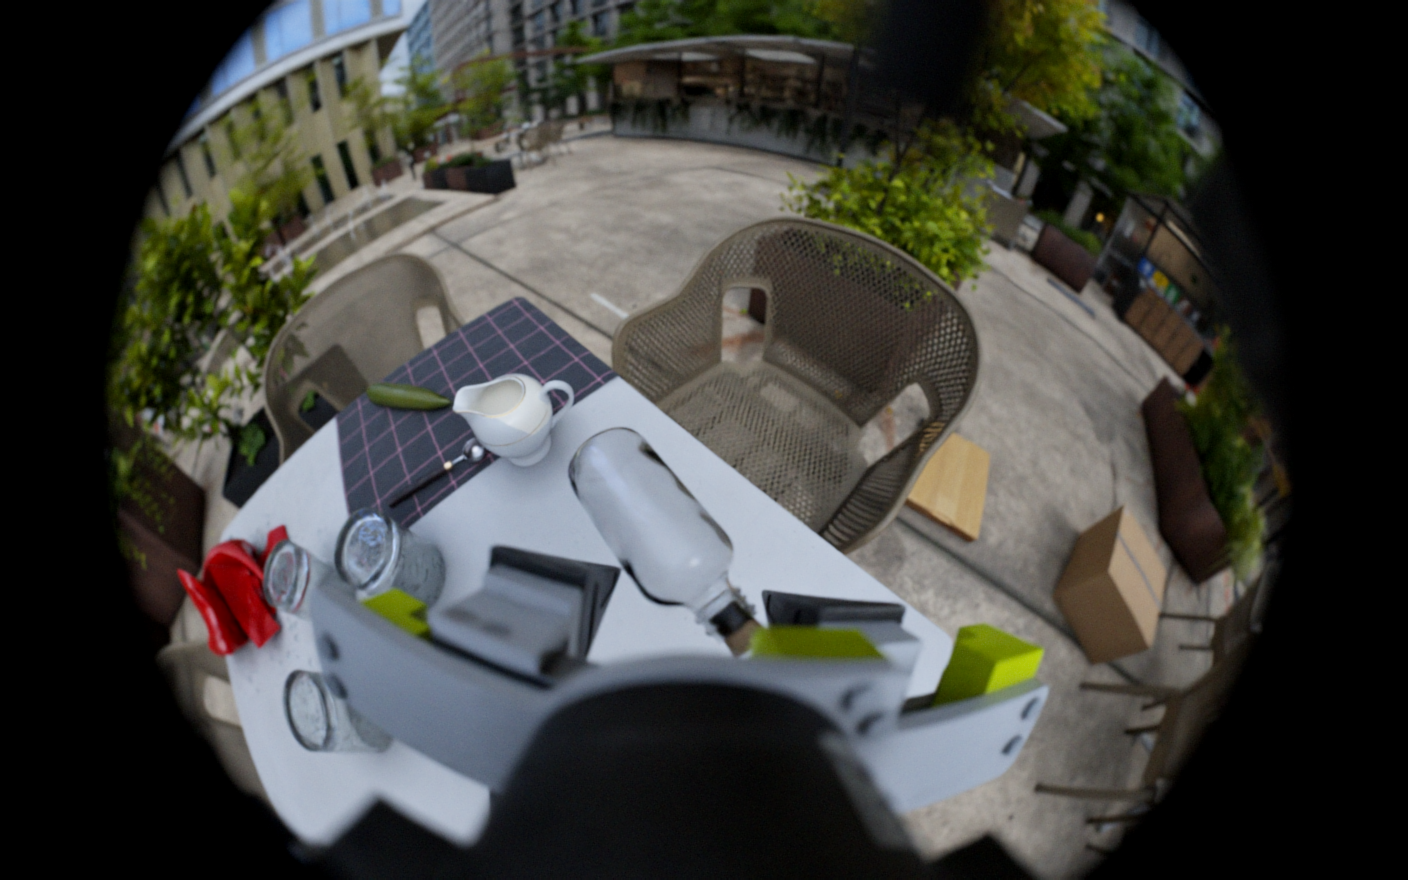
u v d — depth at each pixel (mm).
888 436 1317
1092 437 1351
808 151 5135
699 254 2229
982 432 1346
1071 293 3042
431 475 314
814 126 4700
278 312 652
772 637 53
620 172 4010
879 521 418
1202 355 1824
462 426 375
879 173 4656
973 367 483
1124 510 717
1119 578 563
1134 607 475
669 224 2598
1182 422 934
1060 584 831
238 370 533
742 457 727
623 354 680
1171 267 2379
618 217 2726
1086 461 1235
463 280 2086
